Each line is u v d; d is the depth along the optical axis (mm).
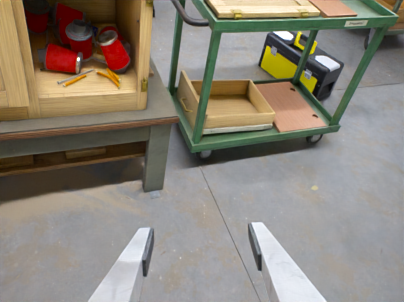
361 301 1492
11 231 1444
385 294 1534
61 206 1554
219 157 1928
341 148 2161
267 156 2000
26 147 1299
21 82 1160
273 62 2569
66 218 1519
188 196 1705
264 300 1416
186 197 1699
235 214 1679
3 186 1580
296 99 2139
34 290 1305
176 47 1810
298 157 2039
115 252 1447
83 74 1375
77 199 1592
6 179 1607
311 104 2164
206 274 1447
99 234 1491
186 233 1561
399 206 1905
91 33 1365
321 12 1595
